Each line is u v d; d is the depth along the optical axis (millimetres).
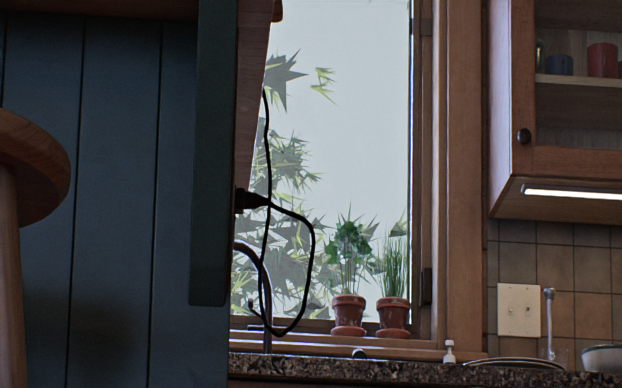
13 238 1618
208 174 1978
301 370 3838
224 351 2045
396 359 4501
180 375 2034
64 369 2025
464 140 4651
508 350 4543
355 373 3846
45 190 1706
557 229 4627
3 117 1600
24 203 1745
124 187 2079
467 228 4597
